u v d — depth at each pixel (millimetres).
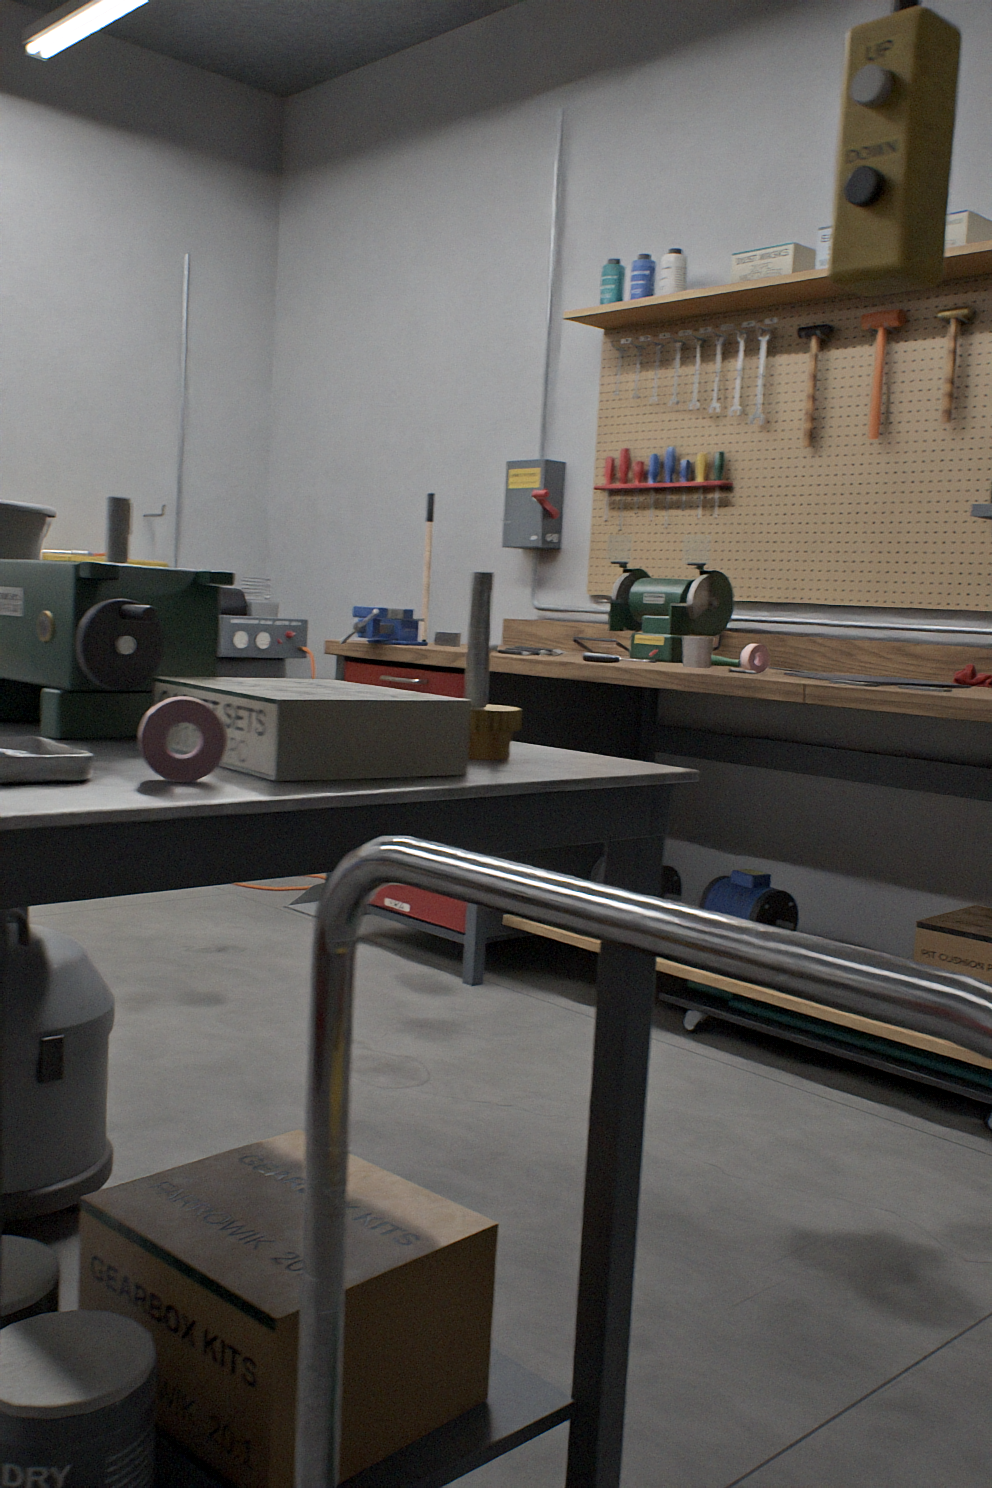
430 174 4811
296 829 1102
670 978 3877
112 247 5014
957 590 3382
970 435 3347
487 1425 1435
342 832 1134
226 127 5279
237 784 1121
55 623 1386
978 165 3336
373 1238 1412
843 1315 2027
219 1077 2879
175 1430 1362
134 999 3394
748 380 3822
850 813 3642
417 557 4914
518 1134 2658
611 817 1366
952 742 3423
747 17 3819
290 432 5467
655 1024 3429
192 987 3525
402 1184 1547
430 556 4666
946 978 467
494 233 4582
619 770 1381
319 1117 732
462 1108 2779
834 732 3671
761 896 3424
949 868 3438
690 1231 2277
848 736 3640
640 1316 1991
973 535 3347
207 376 5339
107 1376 1169
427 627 4693
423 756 1233
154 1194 1486
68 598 1363
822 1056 3248
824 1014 2992
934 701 2642
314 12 4629
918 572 3457
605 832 1362
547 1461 1638
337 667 4085
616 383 4138
